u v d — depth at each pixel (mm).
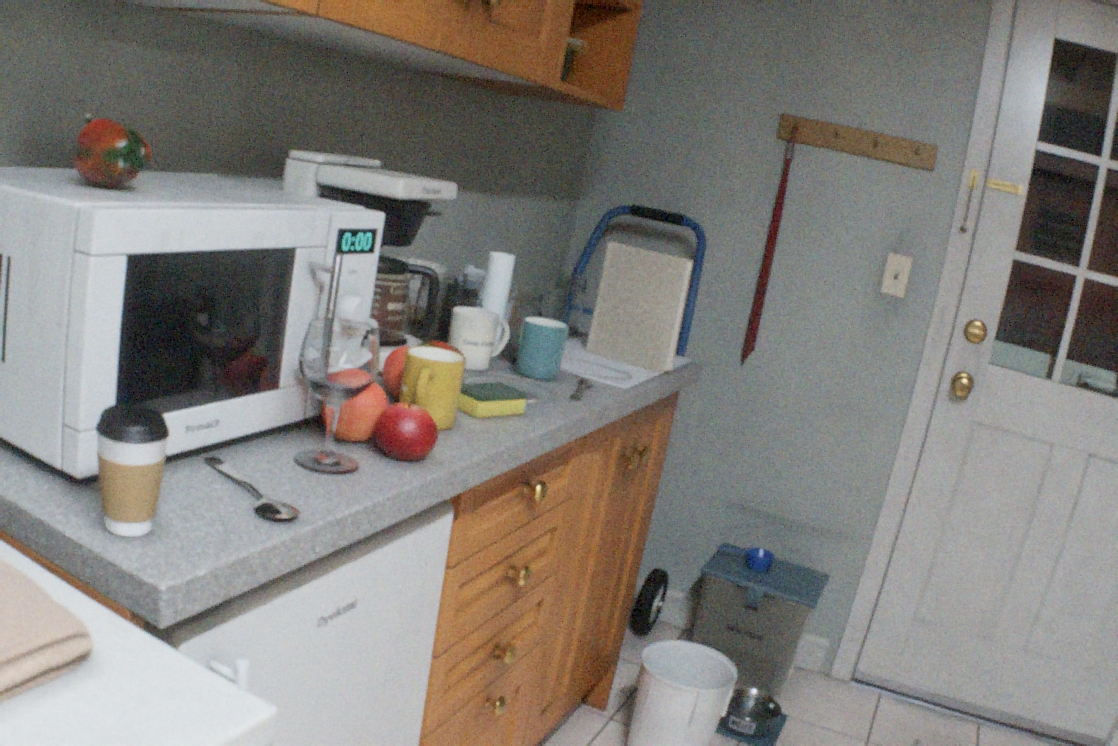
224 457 1024
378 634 1127
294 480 1003
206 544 810
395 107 1880
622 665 2567
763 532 2730
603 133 2773
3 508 803
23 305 849
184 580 741
